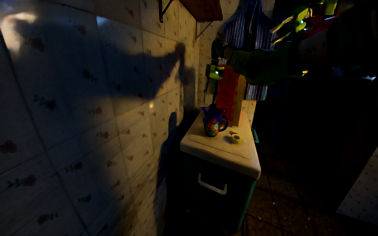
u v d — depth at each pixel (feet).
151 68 1.480
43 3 0.539
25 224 0.559
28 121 0.548
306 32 18.516
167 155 2.262
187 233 2.491
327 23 13.662
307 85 12.073
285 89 11.447
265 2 2.420
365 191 2.414
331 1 1.564
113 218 1.178
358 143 2.532
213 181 1.742
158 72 1.635
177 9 1.895
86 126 0.843
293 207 3.100
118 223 1.252
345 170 2.775
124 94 1.142
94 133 0.906
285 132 6.755
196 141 1.833
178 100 2.429
